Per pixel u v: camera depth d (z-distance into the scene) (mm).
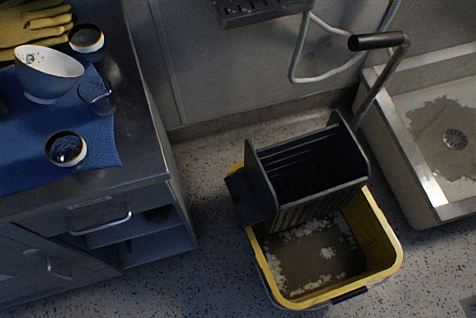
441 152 1581
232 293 1433
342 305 1418
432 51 1534
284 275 1308
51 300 1424
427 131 1617
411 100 1673
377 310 1411
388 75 862
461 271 1463
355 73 1534
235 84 1368
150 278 1454
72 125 683
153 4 953
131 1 929
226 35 1128
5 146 668
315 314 1406
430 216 1345
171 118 1452
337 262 1324
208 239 1508
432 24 1364
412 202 1436
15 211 626
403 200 1502
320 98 1631
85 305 1418
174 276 1456
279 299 1086
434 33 1420
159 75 1206
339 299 1096
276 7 846
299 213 1092
